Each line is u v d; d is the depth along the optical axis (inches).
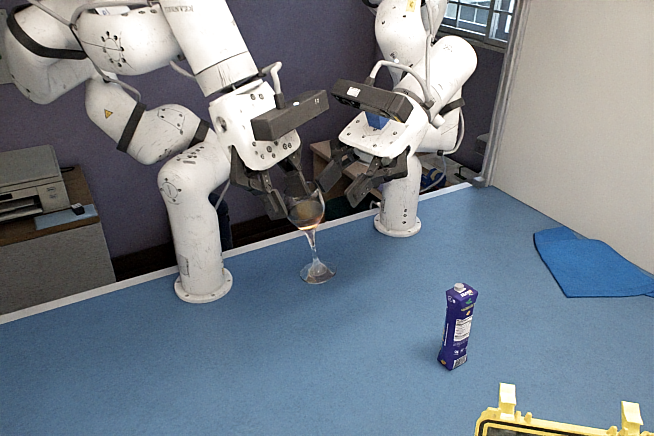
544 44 48.93
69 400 32.38
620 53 42.69
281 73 95.77
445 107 43.93
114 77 36.62
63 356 35.61
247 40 89.23
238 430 30.66
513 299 41.71
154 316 39.32
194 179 35.48
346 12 97.09
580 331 38.55
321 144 99.62
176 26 22.83
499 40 77.24
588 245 45.85
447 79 28.05
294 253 47.01
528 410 32.22
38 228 66.22
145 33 23.38
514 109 54.11
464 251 47.70
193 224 37.37
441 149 45.13
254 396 32.86
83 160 83.86
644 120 42.30
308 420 31.35
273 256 46.55
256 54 91.34
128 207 91.95
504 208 55.00
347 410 32.03
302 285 42.91
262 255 46.66
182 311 39.86
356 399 32.77
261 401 32.53
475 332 38.29
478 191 58.40
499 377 34.53
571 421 31.56
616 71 43.37
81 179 78.93
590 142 47.18
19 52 29.06
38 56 29.07
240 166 23.91
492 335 38.04
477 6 80.37
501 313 40.20
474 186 59.23
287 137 25.55
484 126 84.11
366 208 102.66
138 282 43.13
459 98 43.65
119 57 23.67
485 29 84.14
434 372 34.83
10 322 38.51
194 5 22.26
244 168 25.38
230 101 23.19
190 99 88.72
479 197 57.12
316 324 38.80
